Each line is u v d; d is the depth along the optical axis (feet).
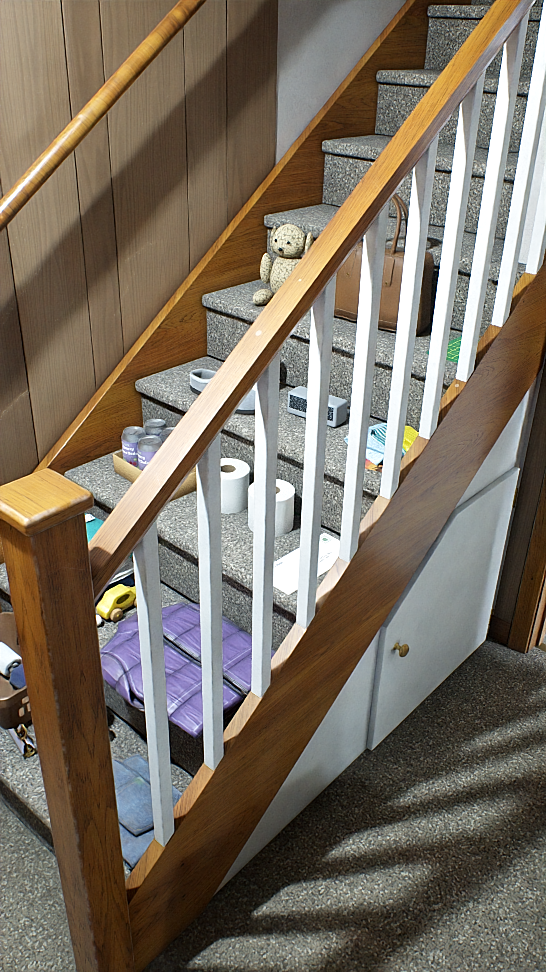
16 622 3.567
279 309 4.001
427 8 8.684
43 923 5.468
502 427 6.586
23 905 5.574
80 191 6.396
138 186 6.799
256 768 5.430
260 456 4.316
